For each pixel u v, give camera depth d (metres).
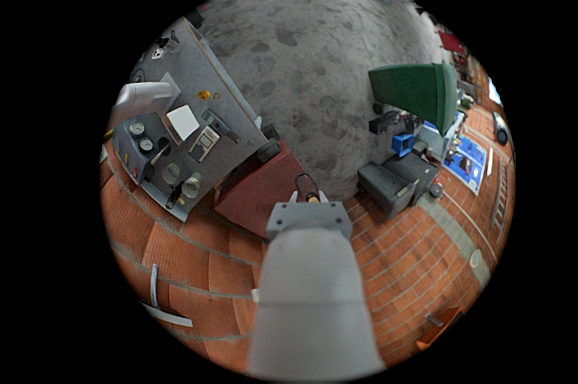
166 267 0.166
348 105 1.258
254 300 0.432
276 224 0.104
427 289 0.630
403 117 1.393
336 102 1.198
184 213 0.400
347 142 1.573
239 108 0.304
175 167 0.258
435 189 1.300
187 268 0.263
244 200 0.484
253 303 0.417
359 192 2.303
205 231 0.503
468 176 1.013
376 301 0.933
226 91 0.255
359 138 1.597
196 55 0.125
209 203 0.653
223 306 0.266
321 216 0.116
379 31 0.593
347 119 1.368
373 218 1.835
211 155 0.349
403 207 1.420
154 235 0.191
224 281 0.394
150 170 0.222
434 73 0.329
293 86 0.970
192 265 0.299
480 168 0.789
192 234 0.408
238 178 0.515
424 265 0.910
